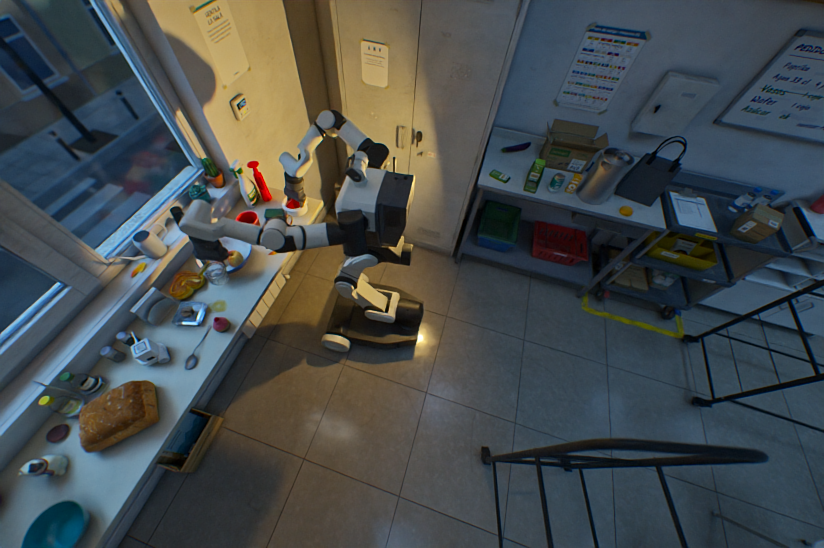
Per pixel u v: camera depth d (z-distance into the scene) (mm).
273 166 2002
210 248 1137
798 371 2287
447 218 2377
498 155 2099
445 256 2739
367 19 1486
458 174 2028
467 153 1887
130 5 1107
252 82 1633
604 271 2240
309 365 2174
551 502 1798
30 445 1093
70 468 1062
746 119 1730
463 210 2263
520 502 1792
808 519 1801
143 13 1116
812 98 1582
